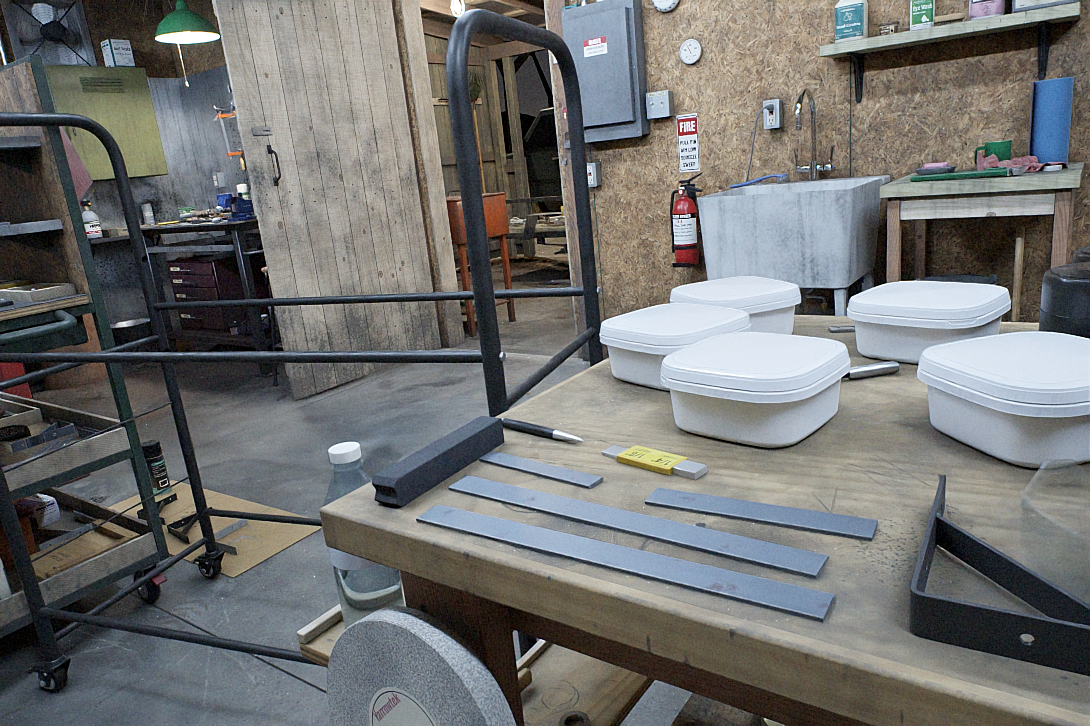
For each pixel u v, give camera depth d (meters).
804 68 3.022
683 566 0.475
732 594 0.440
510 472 0.655
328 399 3.799
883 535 0.492
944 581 0.437
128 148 4.973
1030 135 2.561
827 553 0.478
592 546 0.511
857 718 0.385
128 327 5.008
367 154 4.023
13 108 1.763
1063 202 2.209
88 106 4.760
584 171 1.444
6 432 2.055
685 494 0.572
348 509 0.616
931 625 0.386
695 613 0.432
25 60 1.692
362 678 0.629
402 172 4.224
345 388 3.966
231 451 3.189
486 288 1.047
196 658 1.789
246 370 4.594
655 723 1.436
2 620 1.709
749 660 0.414
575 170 1.443
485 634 0.610
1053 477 0.545
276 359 1.217
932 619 0.385
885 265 3.044
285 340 3.714
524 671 1.055
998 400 0.552
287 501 2.623
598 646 0.588
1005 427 0.561
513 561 0.509
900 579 0.443
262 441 3.274
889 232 2.502
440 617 0.633
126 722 1.594
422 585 0.635
